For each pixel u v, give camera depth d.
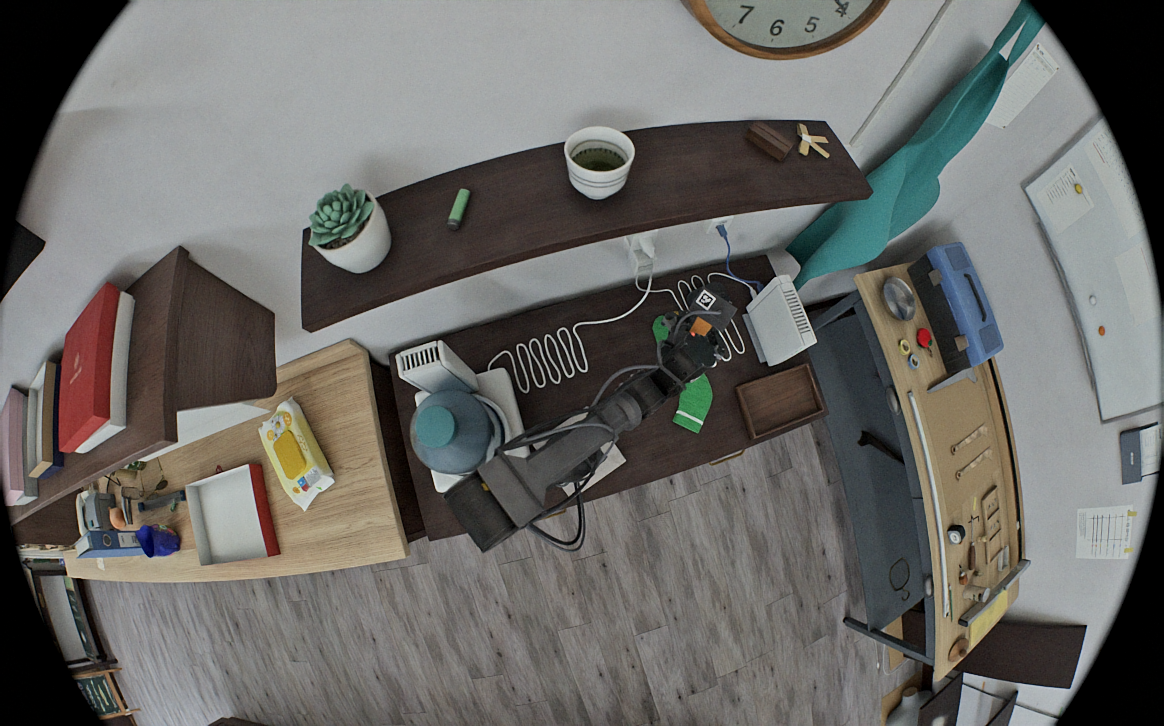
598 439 0.511
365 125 0.335
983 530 0.868
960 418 0.956
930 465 0.915
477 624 1.515
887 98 0.416
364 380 0.822
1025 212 0.662
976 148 0.557
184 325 0.348
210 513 0.740
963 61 0.298
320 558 0.734
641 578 1.567
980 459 0.920
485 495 0.432
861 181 0.462
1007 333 0.895
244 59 0.187
